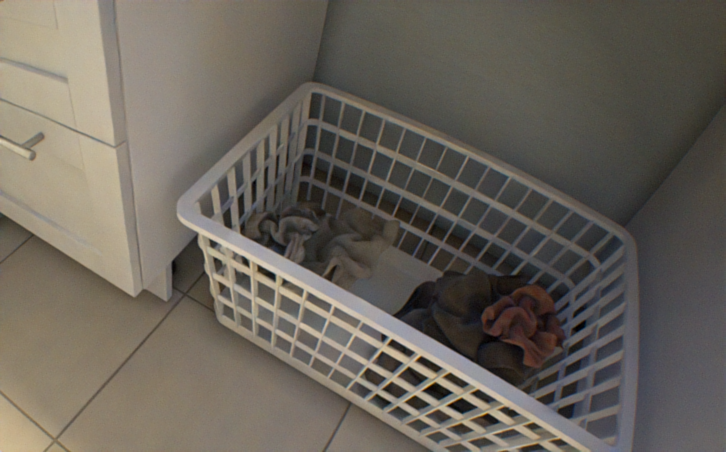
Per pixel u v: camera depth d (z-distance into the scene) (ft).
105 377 2.360
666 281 1.406
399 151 2.743
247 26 1.785
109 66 1.278
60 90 1.476
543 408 1.236
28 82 1.557
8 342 2.502
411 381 2.081
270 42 2.035
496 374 1.717
